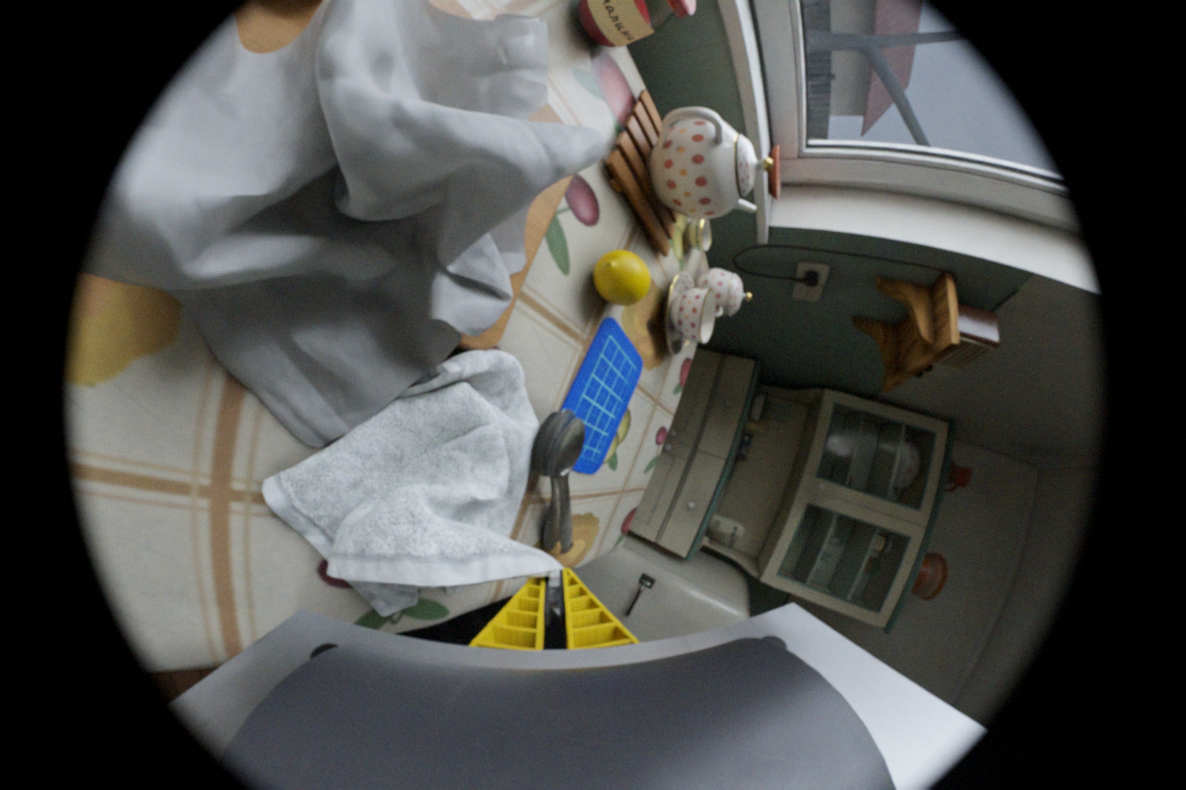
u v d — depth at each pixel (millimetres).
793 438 1299
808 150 368
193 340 53
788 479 1257
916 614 652
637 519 1245
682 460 1212
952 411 640
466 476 159
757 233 505
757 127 282
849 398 972
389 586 133
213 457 65
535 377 233
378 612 142
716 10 151
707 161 199
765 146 344
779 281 650
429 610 184
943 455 658
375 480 128
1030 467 452
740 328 1012
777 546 986
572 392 275
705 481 1128
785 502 1155
